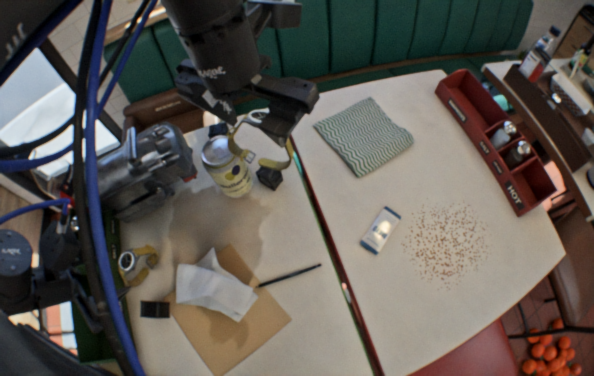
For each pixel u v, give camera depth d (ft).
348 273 1.244
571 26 3.884
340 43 2.875
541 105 1.609
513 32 3.303
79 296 0.753
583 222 1.981
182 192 1.520
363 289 1.199
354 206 1.424
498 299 1.084
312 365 1.028
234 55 0.556
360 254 1.289
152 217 1.442
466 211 1.361
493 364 1.481
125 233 1.392
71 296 0.711
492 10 2.869
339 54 3.018
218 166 1.147
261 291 1.218
